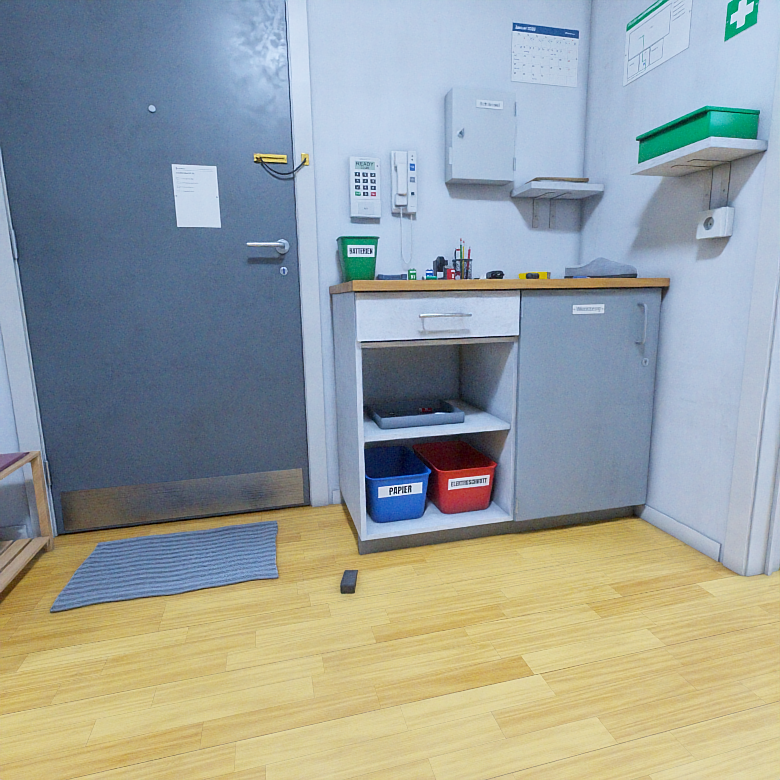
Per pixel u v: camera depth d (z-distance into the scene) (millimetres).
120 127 1669
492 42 1925
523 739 951
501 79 1957
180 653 1204
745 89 1398
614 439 1758
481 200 2019
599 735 957
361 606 1374
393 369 2024
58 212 1665
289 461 2001
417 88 1884
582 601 1378
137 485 1871
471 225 2026
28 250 1662
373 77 1839
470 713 1013
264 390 1930
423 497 1702
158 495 1896
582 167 2103
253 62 1734
